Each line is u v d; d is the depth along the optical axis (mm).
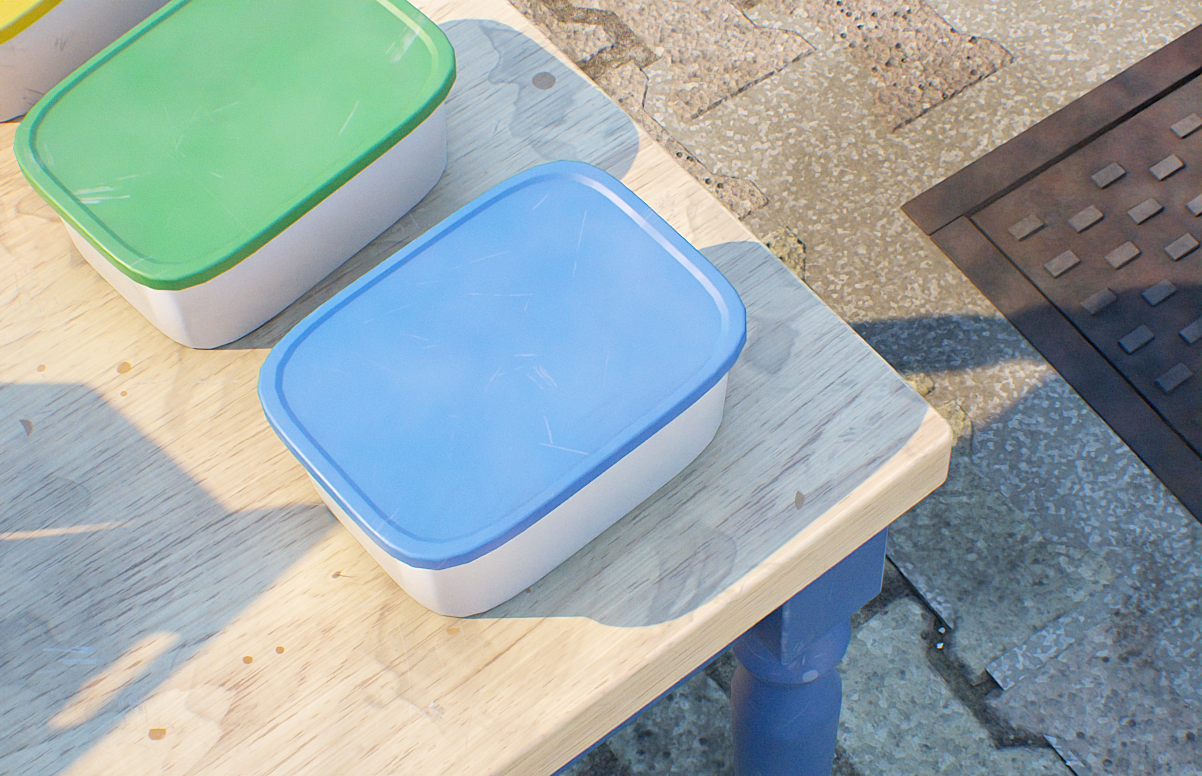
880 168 2057
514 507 923
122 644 976
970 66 2112
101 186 1019
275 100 1040
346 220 1051
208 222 1005
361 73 1046
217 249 996
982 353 1950
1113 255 1993
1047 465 1890
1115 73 2104
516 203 1002
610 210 998
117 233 1005
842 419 1018
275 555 996
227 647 973
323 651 970
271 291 1043
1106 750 1753
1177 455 1886
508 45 1140
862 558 1094
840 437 1013
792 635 1103
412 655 967
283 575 990
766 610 1007
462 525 920
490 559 937
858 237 2019
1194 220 2014
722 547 987
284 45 1057
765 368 1034
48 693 965
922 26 2140
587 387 951
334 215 1040
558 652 965
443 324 971
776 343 1040
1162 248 2000
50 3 1084
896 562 1850
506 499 925
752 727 1238
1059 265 1990
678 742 1776
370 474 934
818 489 1000
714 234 1074
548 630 971
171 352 1054
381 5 1067
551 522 948
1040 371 1938
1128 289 1979
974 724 1771
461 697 956
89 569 996
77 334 1062
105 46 1145
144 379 1047
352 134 1027
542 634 970
